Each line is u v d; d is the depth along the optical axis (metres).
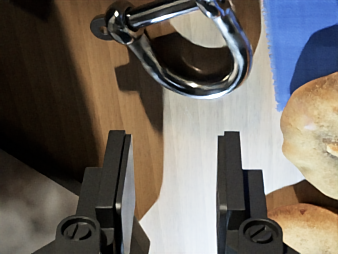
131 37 0.340
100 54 0.376
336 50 0.327
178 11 0.324
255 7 0.328
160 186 0.427
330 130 0.337
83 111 0.408
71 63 0.387
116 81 0.385
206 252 0.452
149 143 0.407
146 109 0.391
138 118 0.397
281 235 0.197
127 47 0.367
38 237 0.390
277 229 0.199
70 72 0.392
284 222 0.396
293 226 0.394
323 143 0.344
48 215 0.400
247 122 0.373
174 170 0.414
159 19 0.331
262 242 0.197
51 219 0.399
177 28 0.349
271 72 0.348
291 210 0.392
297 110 0.337
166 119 0.390
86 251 0.193
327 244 0.391
